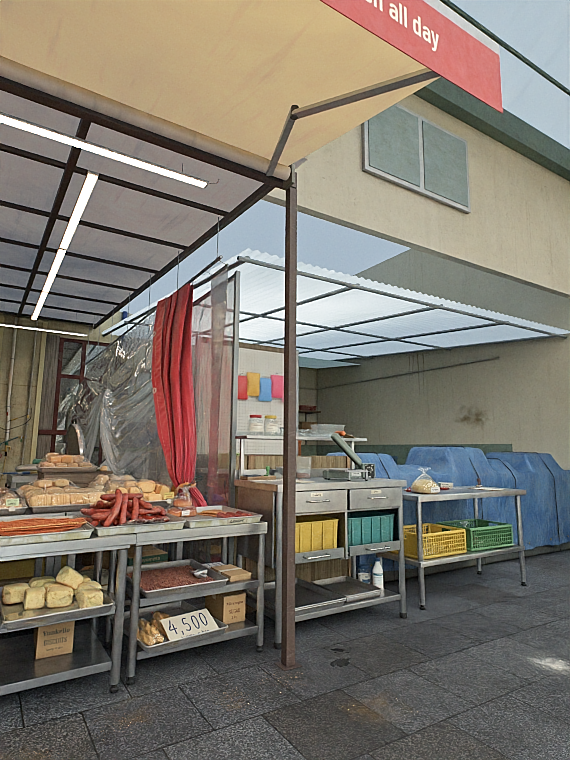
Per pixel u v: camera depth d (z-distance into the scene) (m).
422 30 1.327
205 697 2.044
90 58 1.855
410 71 1.711
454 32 1.410
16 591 2.128
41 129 2.295
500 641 2.681
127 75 1.931
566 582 3.924
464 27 1.449
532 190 5.192
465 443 6.750
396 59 1.653
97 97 2.090
